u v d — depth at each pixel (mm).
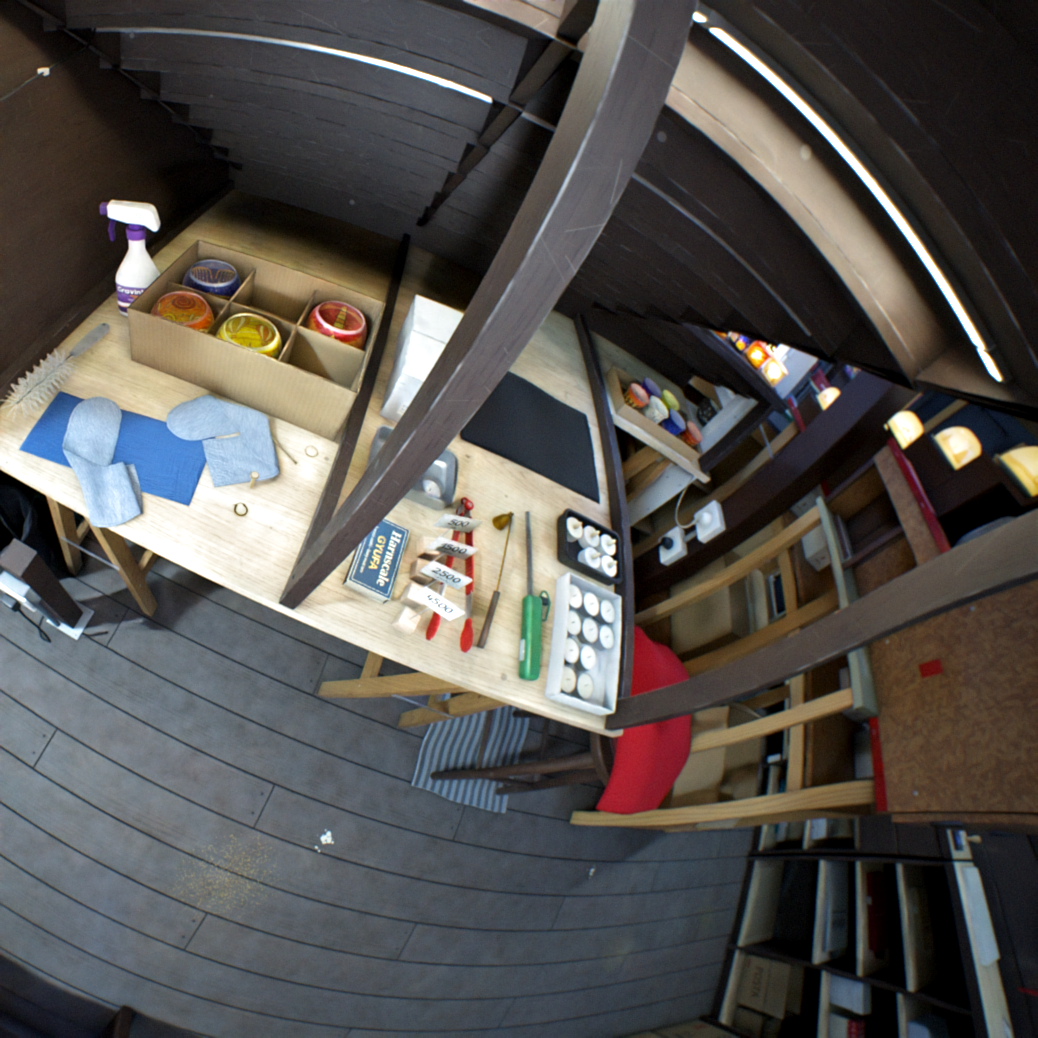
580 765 544
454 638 492
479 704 665
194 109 738
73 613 1153
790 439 518
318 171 936
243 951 696
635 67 60
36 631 1200
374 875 814
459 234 973
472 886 748
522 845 797
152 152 775
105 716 1076
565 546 537
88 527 1163
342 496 611
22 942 672
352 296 720
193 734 1059
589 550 539
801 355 386
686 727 419
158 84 618
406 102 410
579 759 552
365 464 644
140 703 1102
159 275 706
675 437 680
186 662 1175
